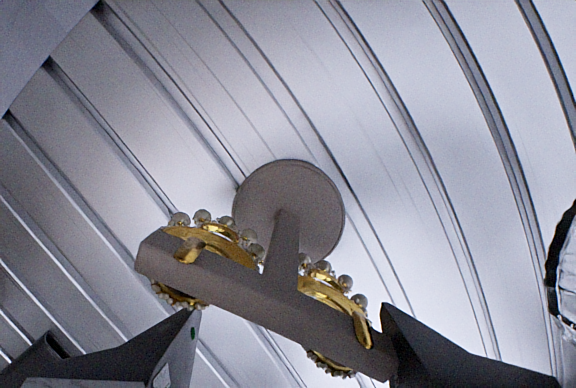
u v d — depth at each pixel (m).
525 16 0.103
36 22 0.158
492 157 0.148
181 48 0.158
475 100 0.135
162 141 0.193
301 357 0.262
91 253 0.252
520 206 0.166
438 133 0.152
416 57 0.132
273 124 0.174
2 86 0.186
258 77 0.161
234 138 0.183
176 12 0.146
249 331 0.260
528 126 0.131
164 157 0.199
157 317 0.273
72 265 0.262
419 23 0.121
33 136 0.206
